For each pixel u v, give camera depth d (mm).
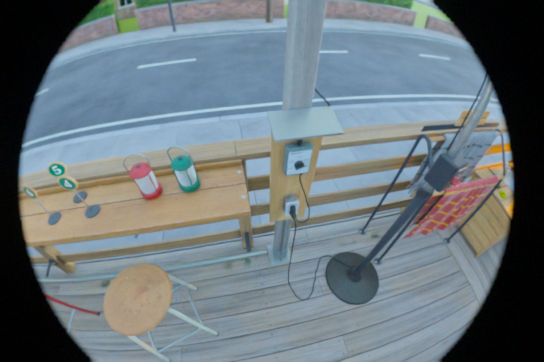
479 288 1512
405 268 1694
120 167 988
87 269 1659
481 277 1577
